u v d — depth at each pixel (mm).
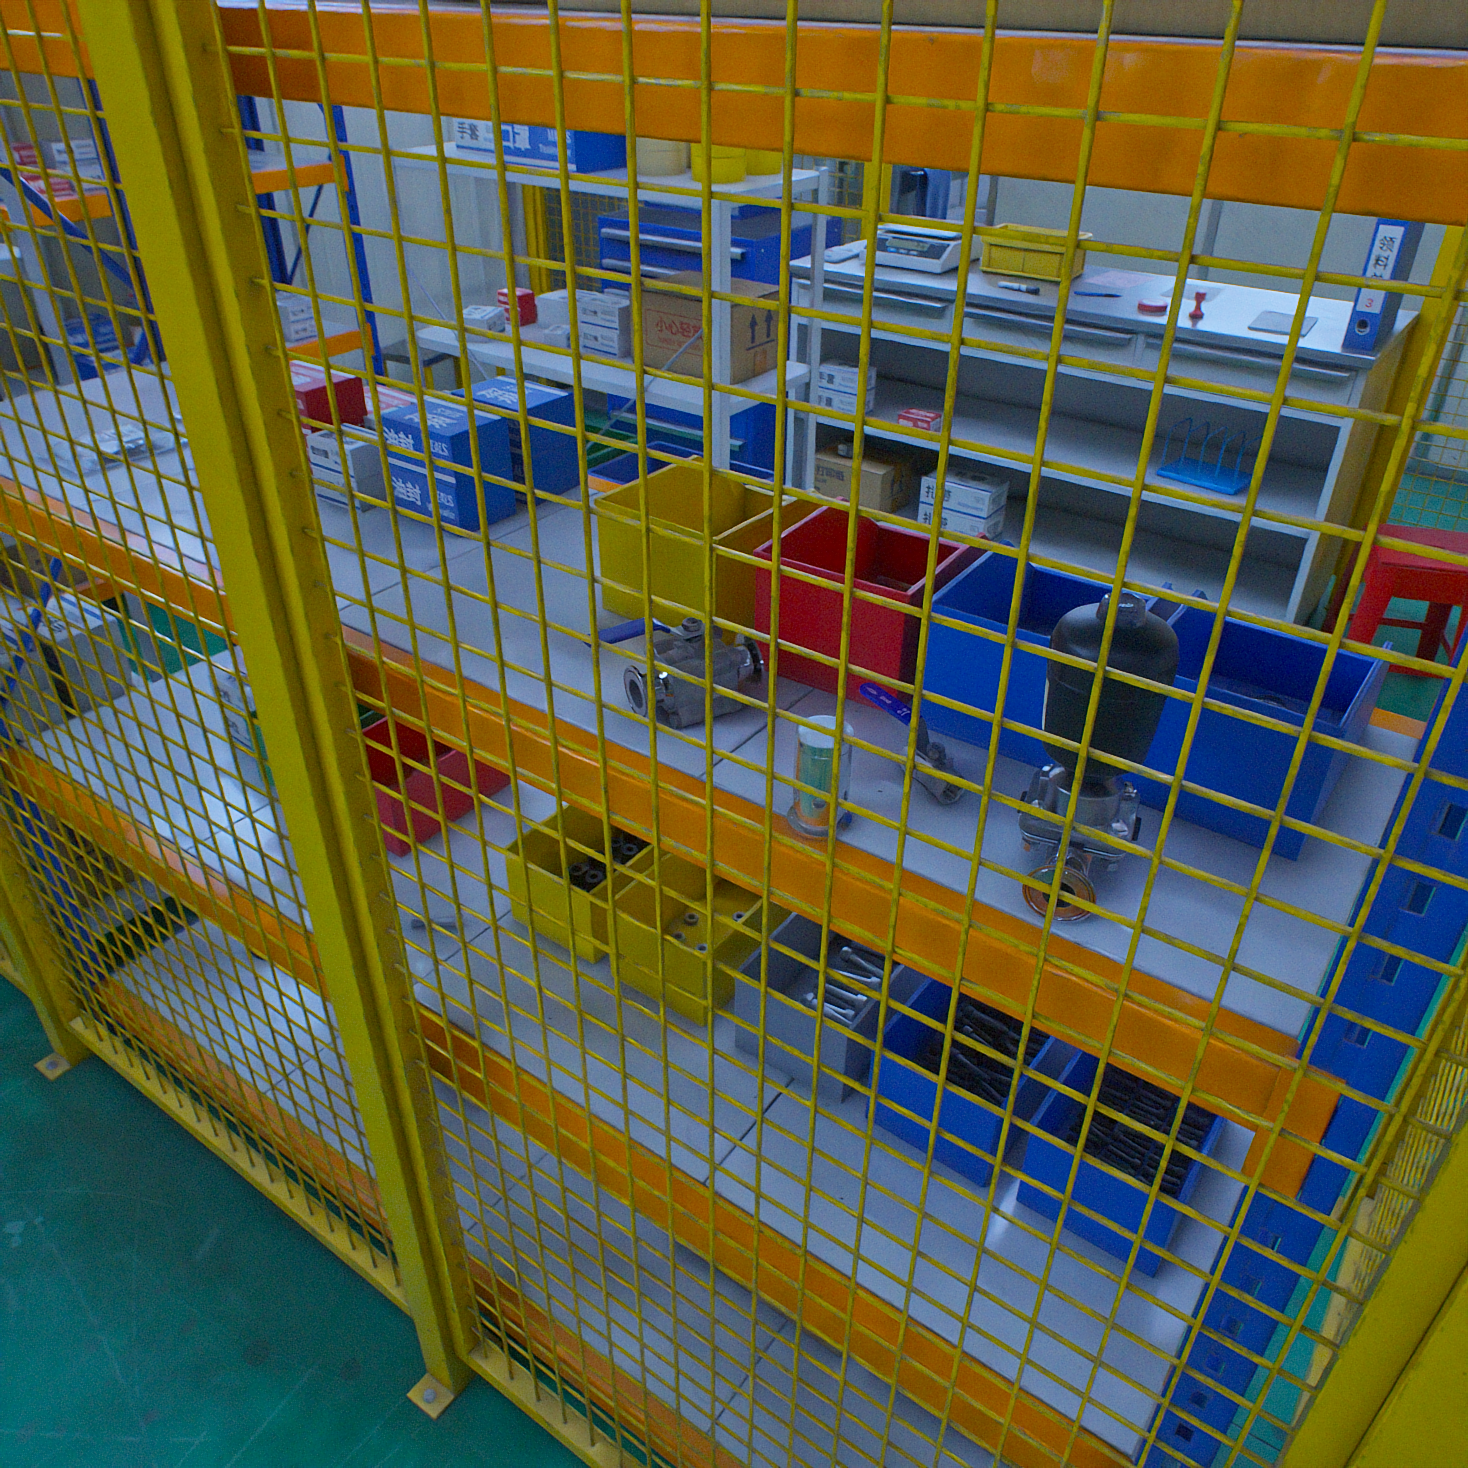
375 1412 1715
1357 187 491
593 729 1022
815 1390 1132
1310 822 867
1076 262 3670
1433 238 4580
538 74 640
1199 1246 1201
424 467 1338
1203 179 471
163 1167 2058
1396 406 3538
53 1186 2023
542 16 689
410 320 785
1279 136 499
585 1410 1721
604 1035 1429
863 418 615
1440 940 611
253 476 960
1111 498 4162
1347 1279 1765
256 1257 1918
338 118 3760
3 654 2157
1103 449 3846
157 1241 1939
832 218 4257
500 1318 1543
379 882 1195
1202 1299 834
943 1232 1212
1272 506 3456
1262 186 511
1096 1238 1194
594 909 1485
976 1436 1002
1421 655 3552
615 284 4347
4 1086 2201
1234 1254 796
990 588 1073
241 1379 1753
